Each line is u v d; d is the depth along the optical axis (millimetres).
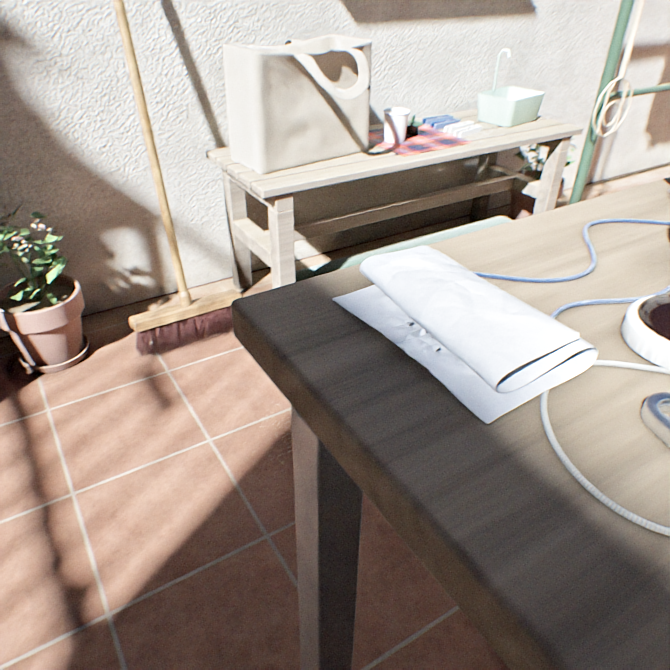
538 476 238
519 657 192
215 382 1469
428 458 246
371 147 1674
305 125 1474
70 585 997
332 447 281
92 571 1020
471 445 253
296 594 988
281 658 898
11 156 1420
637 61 2517
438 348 309
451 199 1972
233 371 1508
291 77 1392
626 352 313
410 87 1949
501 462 244
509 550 208
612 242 432
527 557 206
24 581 1003
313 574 460
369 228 2165
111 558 1042
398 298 333
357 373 295
